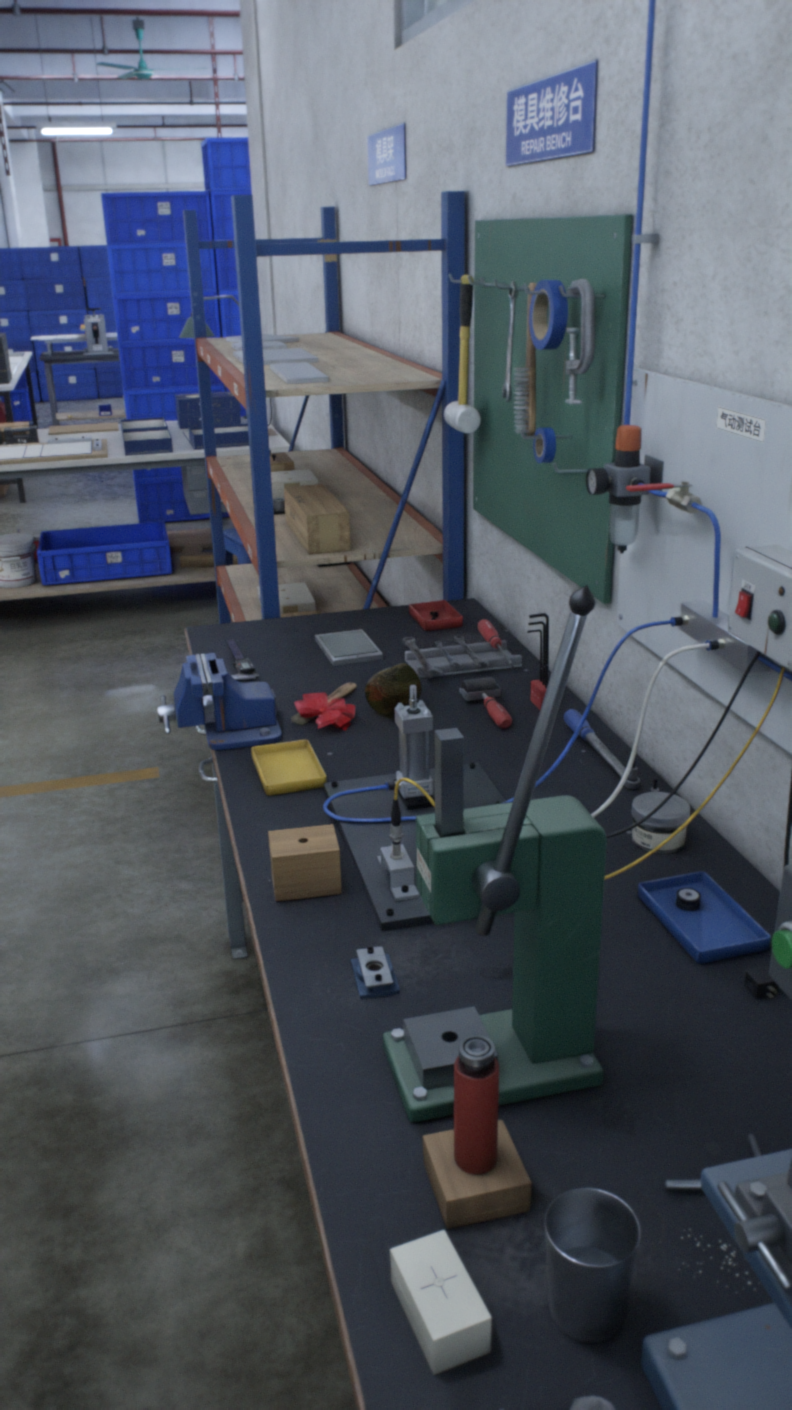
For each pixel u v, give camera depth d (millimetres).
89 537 5468
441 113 2511
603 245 1749
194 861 3199
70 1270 1944
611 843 1598
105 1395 1733
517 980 1167
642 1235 979
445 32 2419
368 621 2526
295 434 3950
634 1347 882
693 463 1556
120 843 3304
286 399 5289
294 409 5086
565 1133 1091
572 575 2030
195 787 3626
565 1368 867
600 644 1981
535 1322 904
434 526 2973
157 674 4563
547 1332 896
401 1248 926
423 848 1059
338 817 1649
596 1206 915
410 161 2796
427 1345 867
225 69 12714
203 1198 2082
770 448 1367
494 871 1018
